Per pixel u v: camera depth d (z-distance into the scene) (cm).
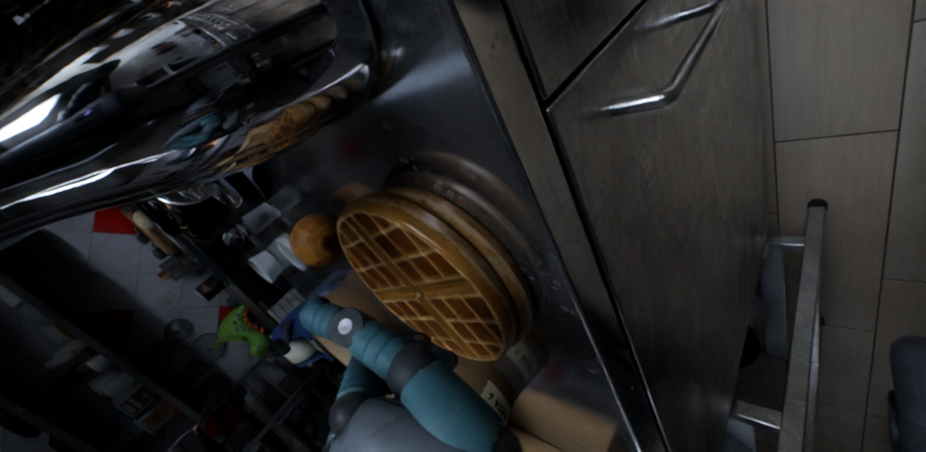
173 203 47.8
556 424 44.3
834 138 84.6
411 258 27.7
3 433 177.6
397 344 16.1
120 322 205.2
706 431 53.3
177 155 15.9
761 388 147.7
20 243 179.1
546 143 22.9
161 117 14.8
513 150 20.8
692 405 47.6
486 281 25.1
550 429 46.6
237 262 180.3
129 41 14.2
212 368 236.2
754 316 96.6
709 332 52.5
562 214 24.5
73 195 14.7
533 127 21.9
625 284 31.5
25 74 13.4
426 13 18.1
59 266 188.5
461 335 32.2
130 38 14.2
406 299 34.0
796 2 74.3
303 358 76.3
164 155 15.6
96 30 14.1
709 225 50.5
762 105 88.3
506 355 39.5
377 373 16.0
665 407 40.1
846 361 119.0
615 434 36.8
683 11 38.6
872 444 134.4
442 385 14.5
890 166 82.3
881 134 79.7
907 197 84.0
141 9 14.6
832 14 72.6
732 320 63.6
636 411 34.8
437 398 14.0
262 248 74.1
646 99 26.3
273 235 62.6
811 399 99.1
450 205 26.7
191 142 15.9
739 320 68.0
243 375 241.8
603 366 30.0
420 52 19.9
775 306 100.8
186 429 227.7
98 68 13.8
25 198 13.7
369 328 16.6
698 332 48.4
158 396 199.0
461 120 21.3
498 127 20.2
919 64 70.4
